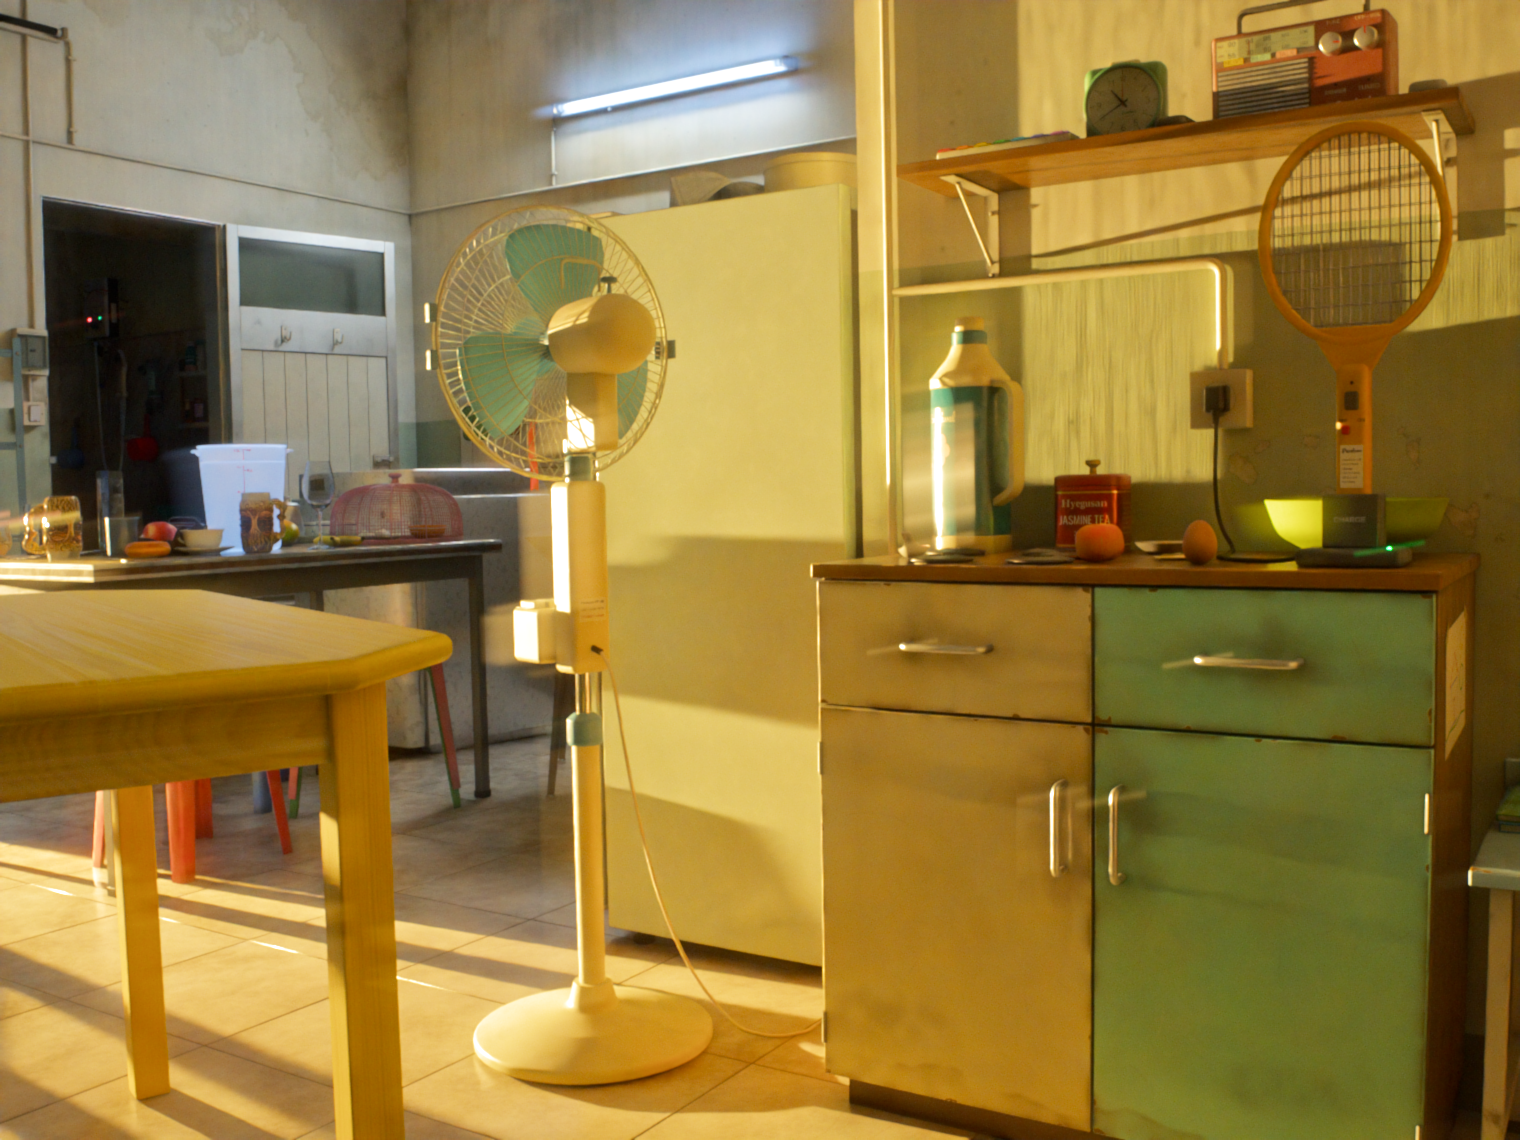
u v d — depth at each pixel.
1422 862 1.551
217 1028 2.351
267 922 2.948
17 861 3.464
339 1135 1.302
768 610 2.534
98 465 8.368
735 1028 2.329
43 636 1.396
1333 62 1.836
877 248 2.354
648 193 6.103
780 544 2.512
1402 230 1.922
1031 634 1.784
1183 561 1.822
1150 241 2.111
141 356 8.081
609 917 2.772
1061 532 2.085
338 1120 1.302
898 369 2.347
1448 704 1.639
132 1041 2.055
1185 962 1.701
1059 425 2.205
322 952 2.749
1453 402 1.902
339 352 6.314
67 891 3.191
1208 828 1.678
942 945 1.876
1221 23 2.034
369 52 6.623
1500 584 1.884
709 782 2.625
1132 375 2.138
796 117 5.692
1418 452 1.929
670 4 5.985
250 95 6.061
